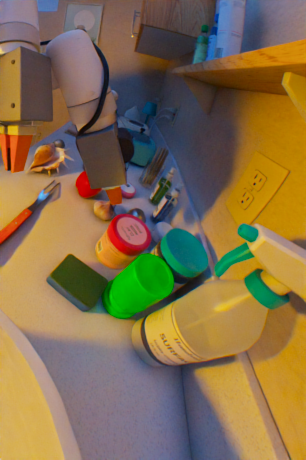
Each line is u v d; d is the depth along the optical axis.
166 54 0.818
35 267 0.231
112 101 0.219
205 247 0.136
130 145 0.204
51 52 0.241
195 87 0.345
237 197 0.125
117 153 0.197
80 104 0.230
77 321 0.128
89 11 1.369
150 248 0.233
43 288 0.190
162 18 0.456
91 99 0.216
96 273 0.191
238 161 0.155
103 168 0.210
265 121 0.111
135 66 1.199
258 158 0.108
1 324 0.076
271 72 0.062
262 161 0.098
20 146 0.213
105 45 1.338
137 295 0.110
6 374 0.051
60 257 0.252
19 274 0.215
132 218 0.258
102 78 0.218
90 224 0.334
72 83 0.227
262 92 0.122
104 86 0.208
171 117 0.647
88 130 0.229
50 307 0.156
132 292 0.118
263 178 0.088
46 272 0.221
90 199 0.420
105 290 0.165
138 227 0.234
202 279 0.098
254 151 0.122
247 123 0.155
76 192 0.447
